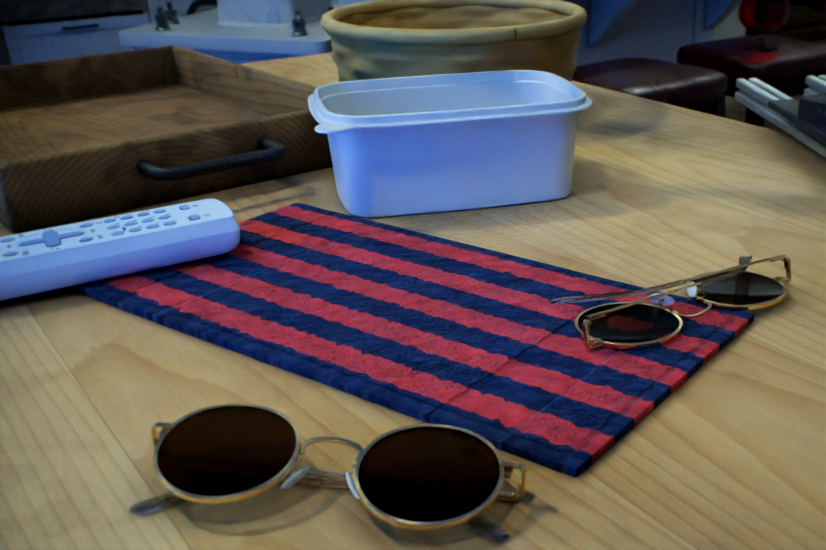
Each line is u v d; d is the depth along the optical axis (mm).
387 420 411
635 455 384
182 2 5468
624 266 562
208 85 964
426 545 335
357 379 436
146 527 347
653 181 710
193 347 477
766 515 347
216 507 357
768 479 367
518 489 357
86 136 828
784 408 415
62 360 466
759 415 410
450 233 617
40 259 520
